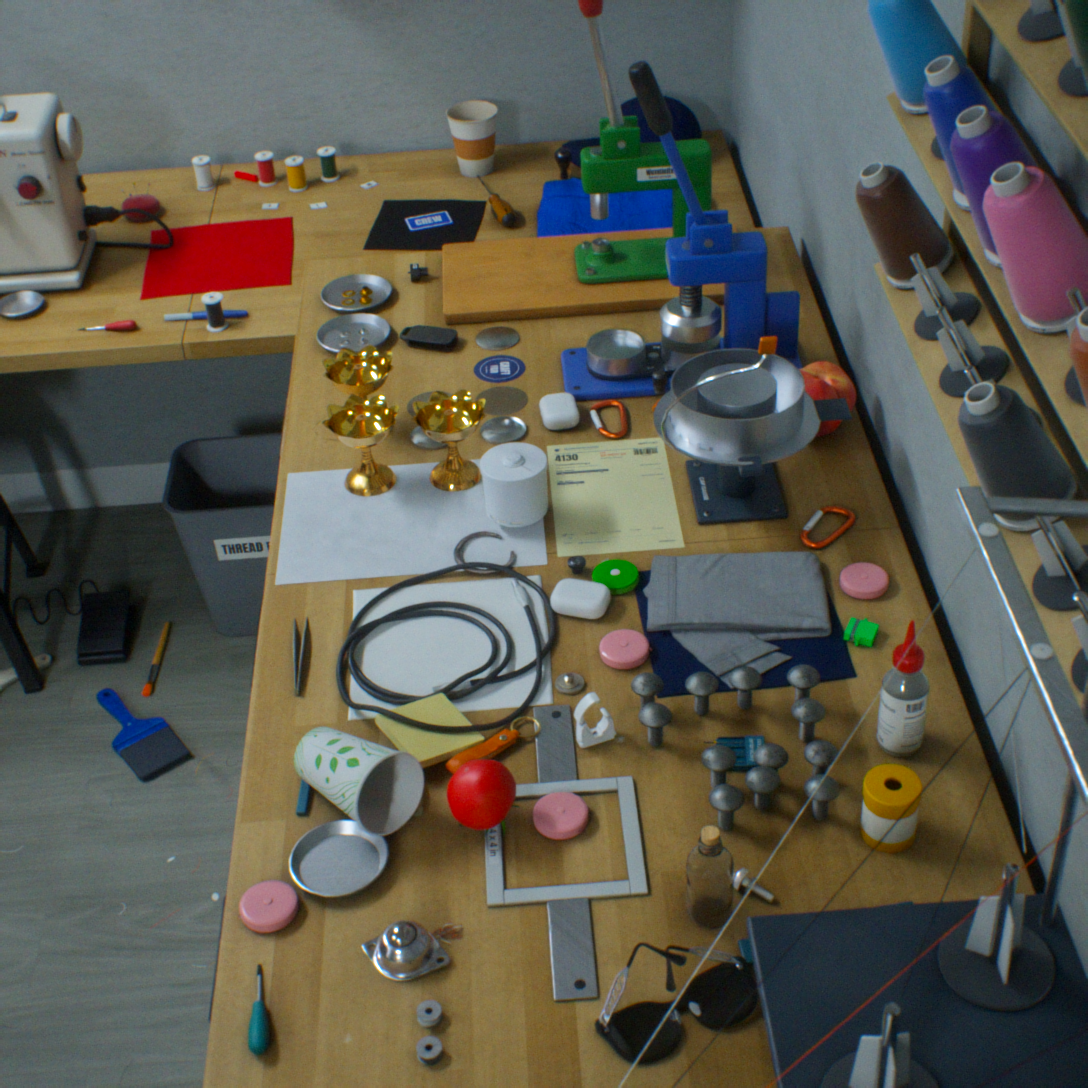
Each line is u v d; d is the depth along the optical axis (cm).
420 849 150.9
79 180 270.0
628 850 149.0
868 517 186.4
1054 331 113.6
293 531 189.6
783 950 92.8
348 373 203.3
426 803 155.4
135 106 298.6
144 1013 247.6
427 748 158.0
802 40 231.5
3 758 291.9
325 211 286.8
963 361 139.4
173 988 251.0
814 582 176.0
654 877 147.0
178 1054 241.6
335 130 303.5
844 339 218.0
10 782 287.2
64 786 285.7
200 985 251.1
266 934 144.1
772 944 93.2
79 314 262.6
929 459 177.6
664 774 156.8
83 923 261.7
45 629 319.2
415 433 203.9
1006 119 116.4
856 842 149.0
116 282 270.3
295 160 292.0
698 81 301.7
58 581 330.8
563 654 170.8
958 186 128.7
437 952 141.1
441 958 141.1
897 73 141.7
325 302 228.6
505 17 292.6
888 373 193.9
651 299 223.9
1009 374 137.8
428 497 193.5
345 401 210.8
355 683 168.9
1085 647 110.9
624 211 273.2
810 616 171.7
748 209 279.5
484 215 282.6
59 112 262.1
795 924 94.2
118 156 304.1
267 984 139.9
